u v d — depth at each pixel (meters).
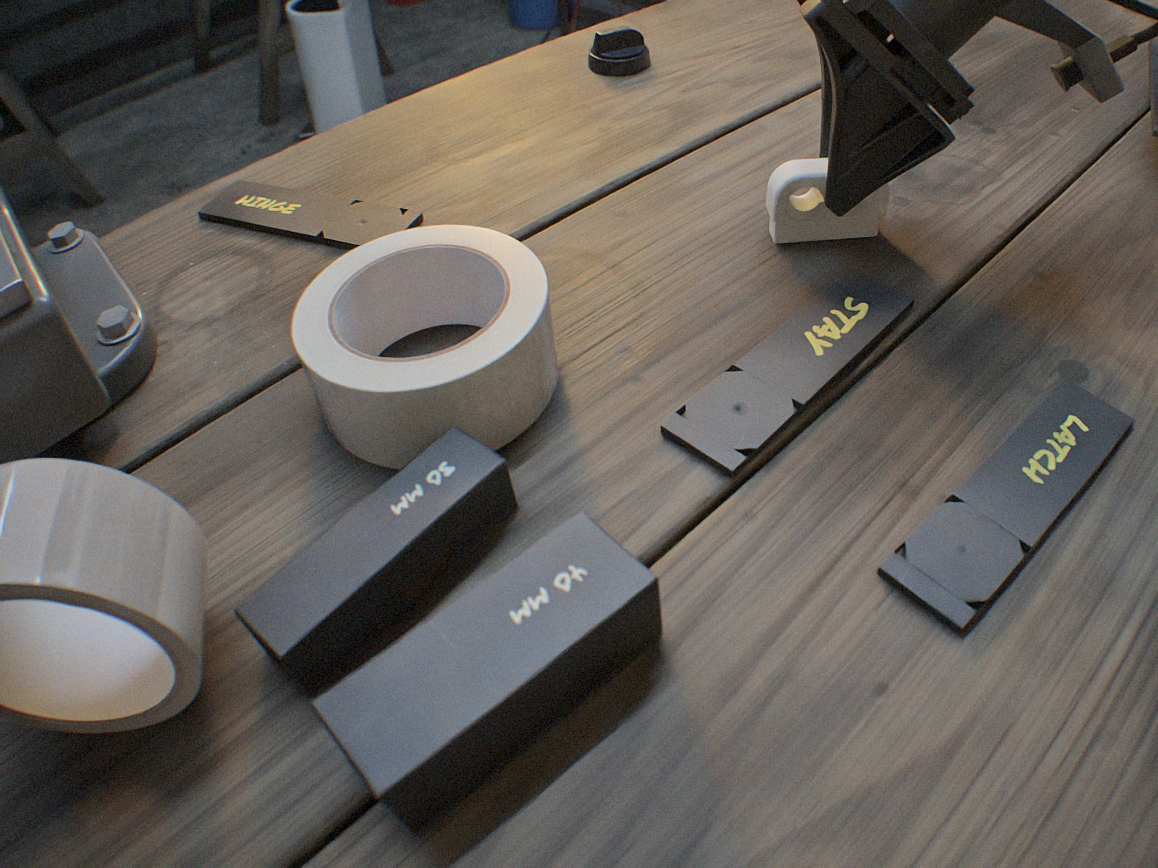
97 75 2.482
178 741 0.242
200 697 0.255
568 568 0.269
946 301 0.455
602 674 0.273
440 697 0.230
